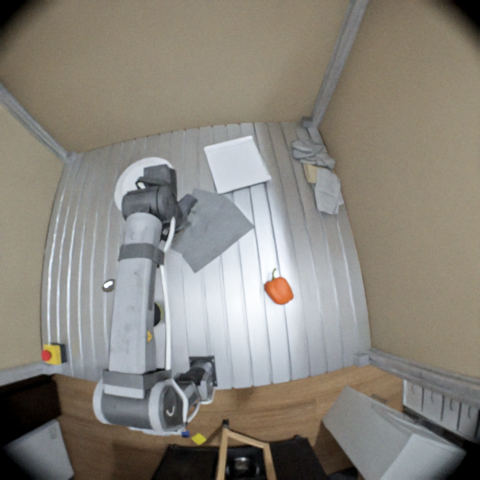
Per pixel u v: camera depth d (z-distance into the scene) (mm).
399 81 308
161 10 321
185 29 389
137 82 523
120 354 174
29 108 446
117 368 166
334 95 597
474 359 186
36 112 476
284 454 906
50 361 452
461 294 241
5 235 433
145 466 989
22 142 482
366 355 491
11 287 436
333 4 317
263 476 730
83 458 939
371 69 380
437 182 287
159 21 350
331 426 1011
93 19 283
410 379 310
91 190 702
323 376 1262
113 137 733
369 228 549
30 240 550
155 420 142
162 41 410
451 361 237
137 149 751
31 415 745
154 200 270
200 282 597
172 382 199
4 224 430
